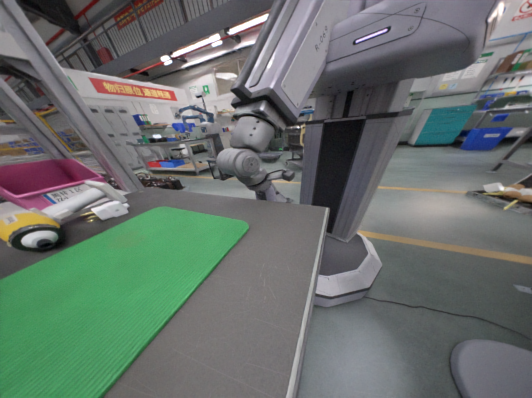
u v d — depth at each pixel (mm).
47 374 100
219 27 3515
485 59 2804
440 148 3294
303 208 271
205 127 3323
